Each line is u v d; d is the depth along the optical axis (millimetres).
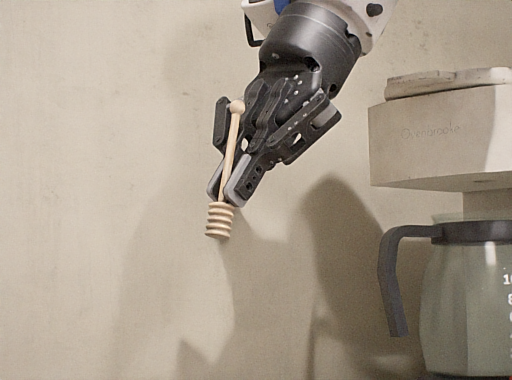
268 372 1256
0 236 1058
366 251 1371
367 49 1039
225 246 1231
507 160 1092
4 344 1052
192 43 1222
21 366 1062
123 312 1139
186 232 1198
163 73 1194
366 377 1355
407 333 1145
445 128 1126
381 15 1022
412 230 1155
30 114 1088
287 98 983
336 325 1329
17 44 1085
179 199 1195
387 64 1420
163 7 1201
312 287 1309
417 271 1427
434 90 1139
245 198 959
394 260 1148
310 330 1302
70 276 1103
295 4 1012
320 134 961
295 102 975
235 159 983
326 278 1324
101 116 1140
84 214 1119
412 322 1414
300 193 1308
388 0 1027
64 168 1108
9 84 1076
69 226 1107
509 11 1592
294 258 1294
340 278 1339
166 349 1170
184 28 1217
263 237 1267
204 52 1232
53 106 1105
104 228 1132
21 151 1079
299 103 975
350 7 1005
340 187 1351
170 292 1179
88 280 1116
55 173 1101
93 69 1138
